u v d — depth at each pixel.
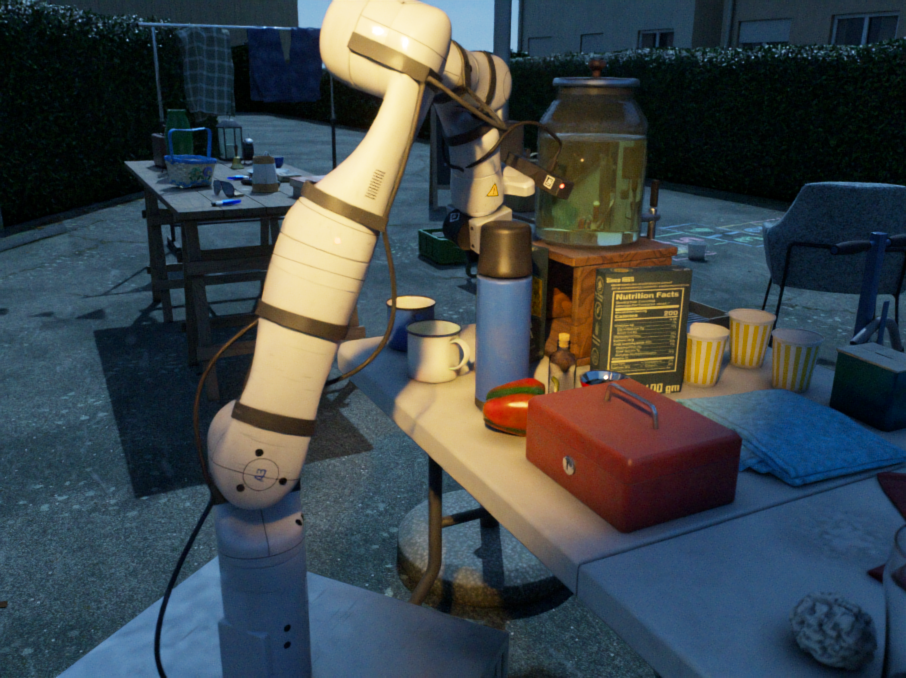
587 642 1.791
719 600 0.740
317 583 1.094
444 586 1.915
